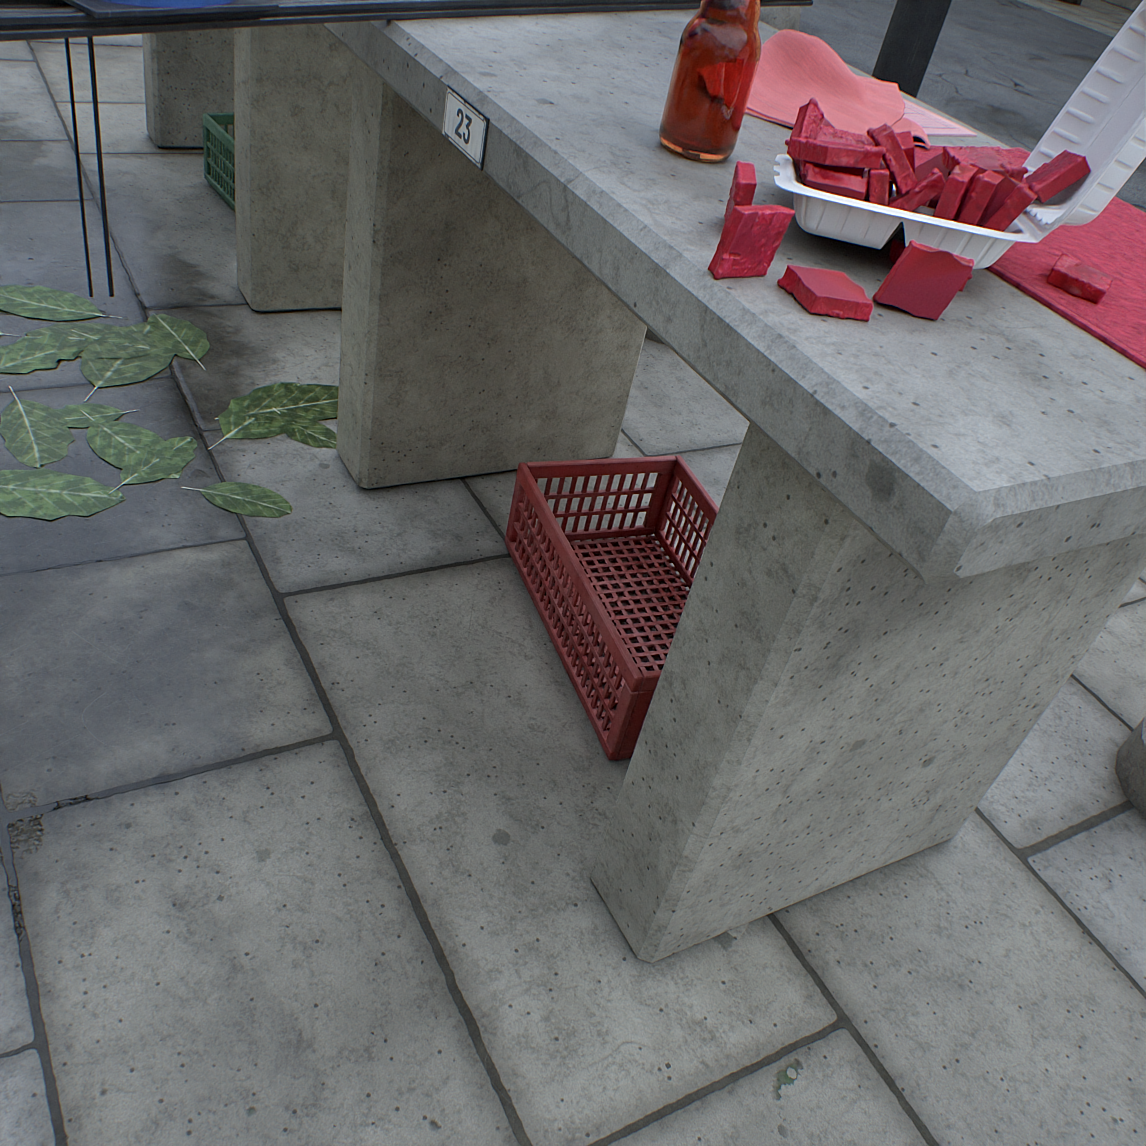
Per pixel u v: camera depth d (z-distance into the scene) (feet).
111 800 4.099
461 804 4.401
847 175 2.616
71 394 6.146
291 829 4.153
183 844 4.012
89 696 4.470
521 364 5.872
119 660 4.656
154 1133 3.210
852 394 2.154
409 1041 3.595
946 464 1.992
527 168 3.074
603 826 4.455
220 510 5.591
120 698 4.494
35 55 10.663
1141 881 4.805
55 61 10.630
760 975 4.054
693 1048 3.773
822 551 2.663
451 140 3.459
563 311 5.771
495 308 5.544
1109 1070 4.011
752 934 4.189
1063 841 4.909
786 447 2.304
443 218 5.062
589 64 3.845
